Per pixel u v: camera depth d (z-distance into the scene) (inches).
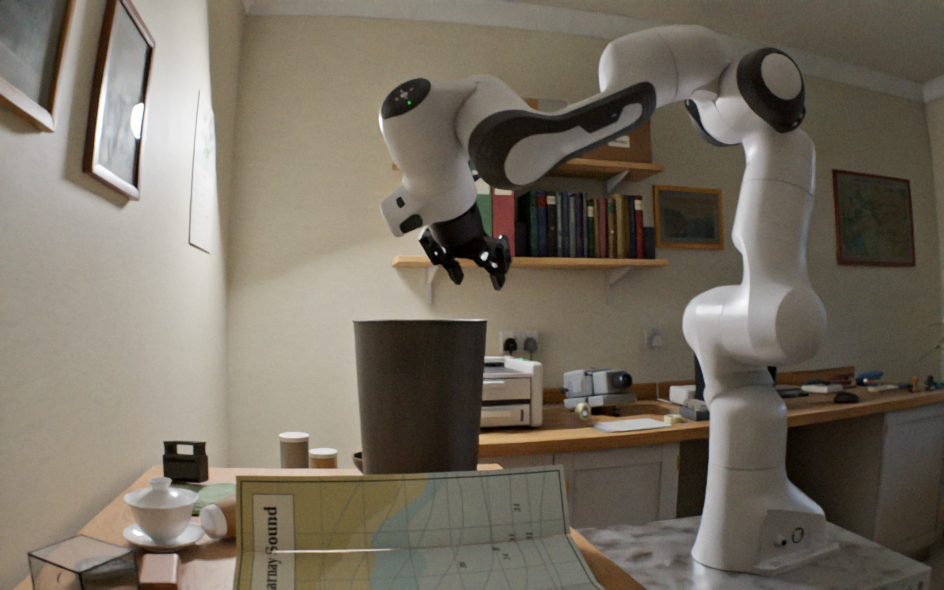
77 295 33.52
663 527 38.00
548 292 98.07
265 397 89.30
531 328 97.21
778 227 31.43
